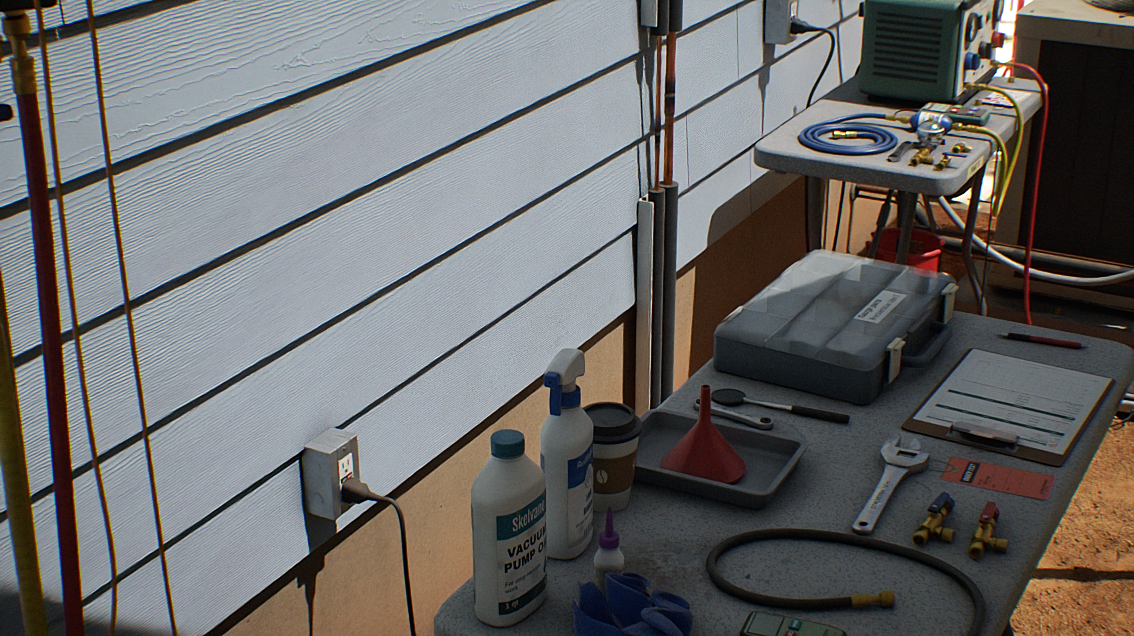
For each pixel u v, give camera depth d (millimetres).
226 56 2063
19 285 1825
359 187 2373
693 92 3395
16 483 1010
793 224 4191
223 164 2102
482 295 2768
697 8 3330
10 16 1044
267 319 2243
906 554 1968
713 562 1943
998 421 2301
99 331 1961
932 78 3723
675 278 3354
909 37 3714
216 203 2100
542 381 3081
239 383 2226
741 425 2298
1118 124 4149
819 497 2109
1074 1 4286
